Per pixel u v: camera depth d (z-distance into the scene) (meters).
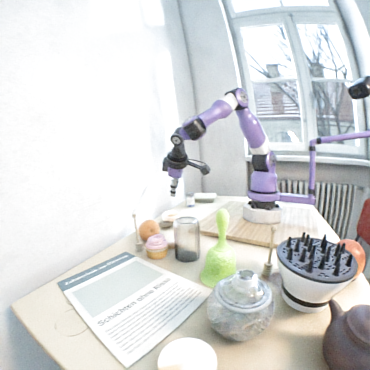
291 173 1.205
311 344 0.165
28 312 0.298
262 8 0.872
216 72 1.113
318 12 0.619
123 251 0.537
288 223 0.537
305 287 0.201
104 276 0.413
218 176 1.366
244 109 0.468
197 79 1.206
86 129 0.518
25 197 0.386
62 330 0.261
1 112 0.306
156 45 0.792
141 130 0.748
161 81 0.856
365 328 0.092
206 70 1.145
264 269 0.342
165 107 0.905
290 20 0.792
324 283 0.176
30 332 0.254
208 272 0.352
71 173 0.493
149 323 0.270
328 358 0.116
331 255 0.220
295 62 0.950
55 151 0.442
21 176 0.373
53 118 0.422
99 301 0.330
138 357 0.210
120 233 0.685
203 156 1.384
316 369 0.128
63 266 0.485
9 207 0.354
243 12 0.977
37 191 0.412
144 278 0.394
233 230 0.553
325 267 0.200
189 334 0.243
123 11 0.553
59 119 0.437
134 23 0.624
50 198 0.444
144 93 0.743
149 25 0.721
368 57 0.474
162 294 0.337
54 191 0.453
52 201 0.450
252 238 0.482
